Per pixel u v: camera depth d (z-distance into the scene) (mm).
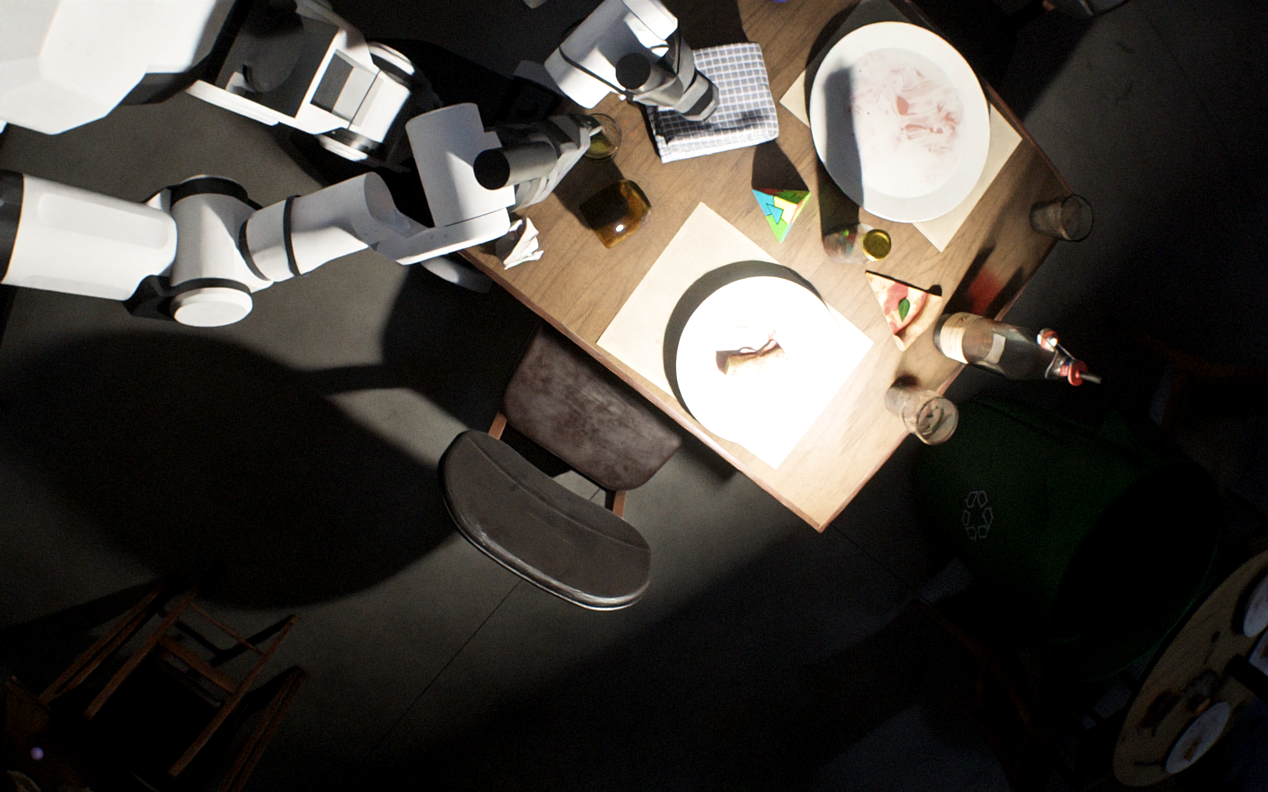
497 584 1839
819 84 816
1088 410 1859
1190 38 1518
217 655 1851
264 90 581
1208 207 1695
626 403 1234
